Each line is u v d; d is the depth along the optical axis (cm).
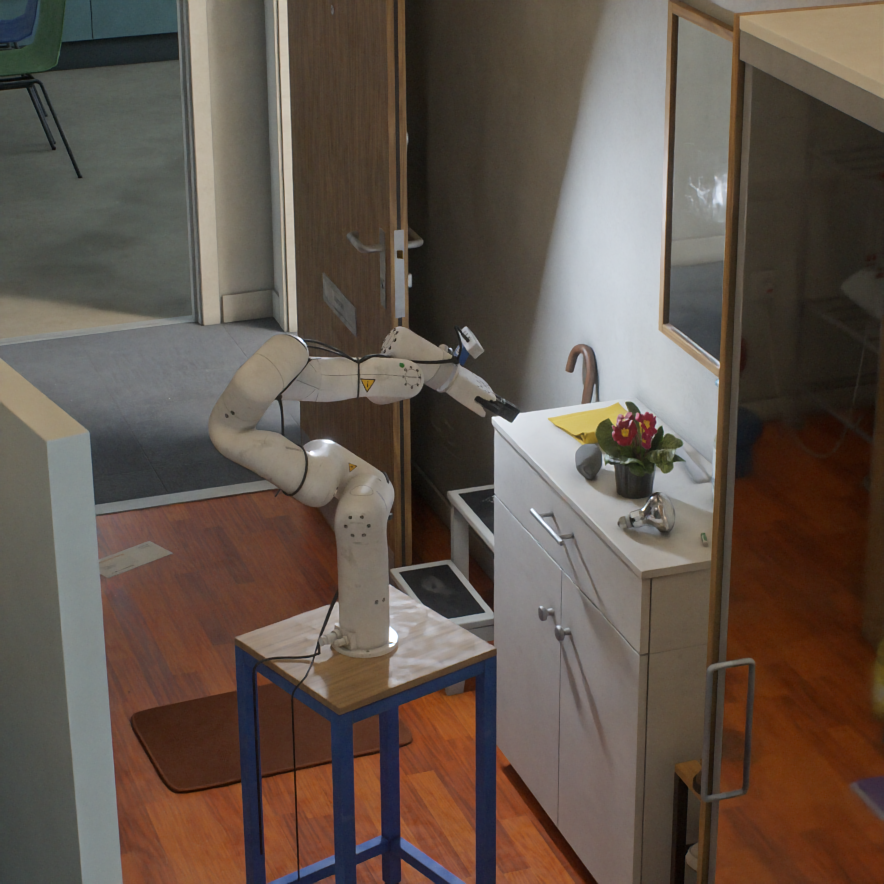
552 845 500.7
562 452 481.1
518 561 496.3
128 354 776.1
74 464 197.1
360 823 509.2
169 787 523.1
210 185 783.0
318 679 423.9
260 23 769.5
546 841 502.2
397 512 583.1
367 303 581.4
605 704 458.1
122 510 660.3
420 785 523.7
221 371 761.2
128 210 924.6
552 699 487.6
